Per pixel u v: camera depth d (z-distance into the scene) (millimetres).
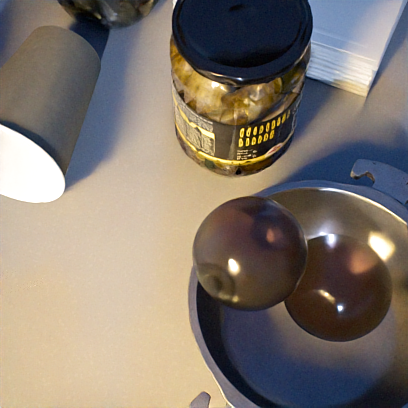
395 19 578
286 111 493
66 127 532
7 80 528
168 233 559
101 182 577
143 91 610
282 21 458
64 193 574
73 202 571
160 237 558
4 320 535
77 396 512
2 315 536
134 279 545
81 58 560
